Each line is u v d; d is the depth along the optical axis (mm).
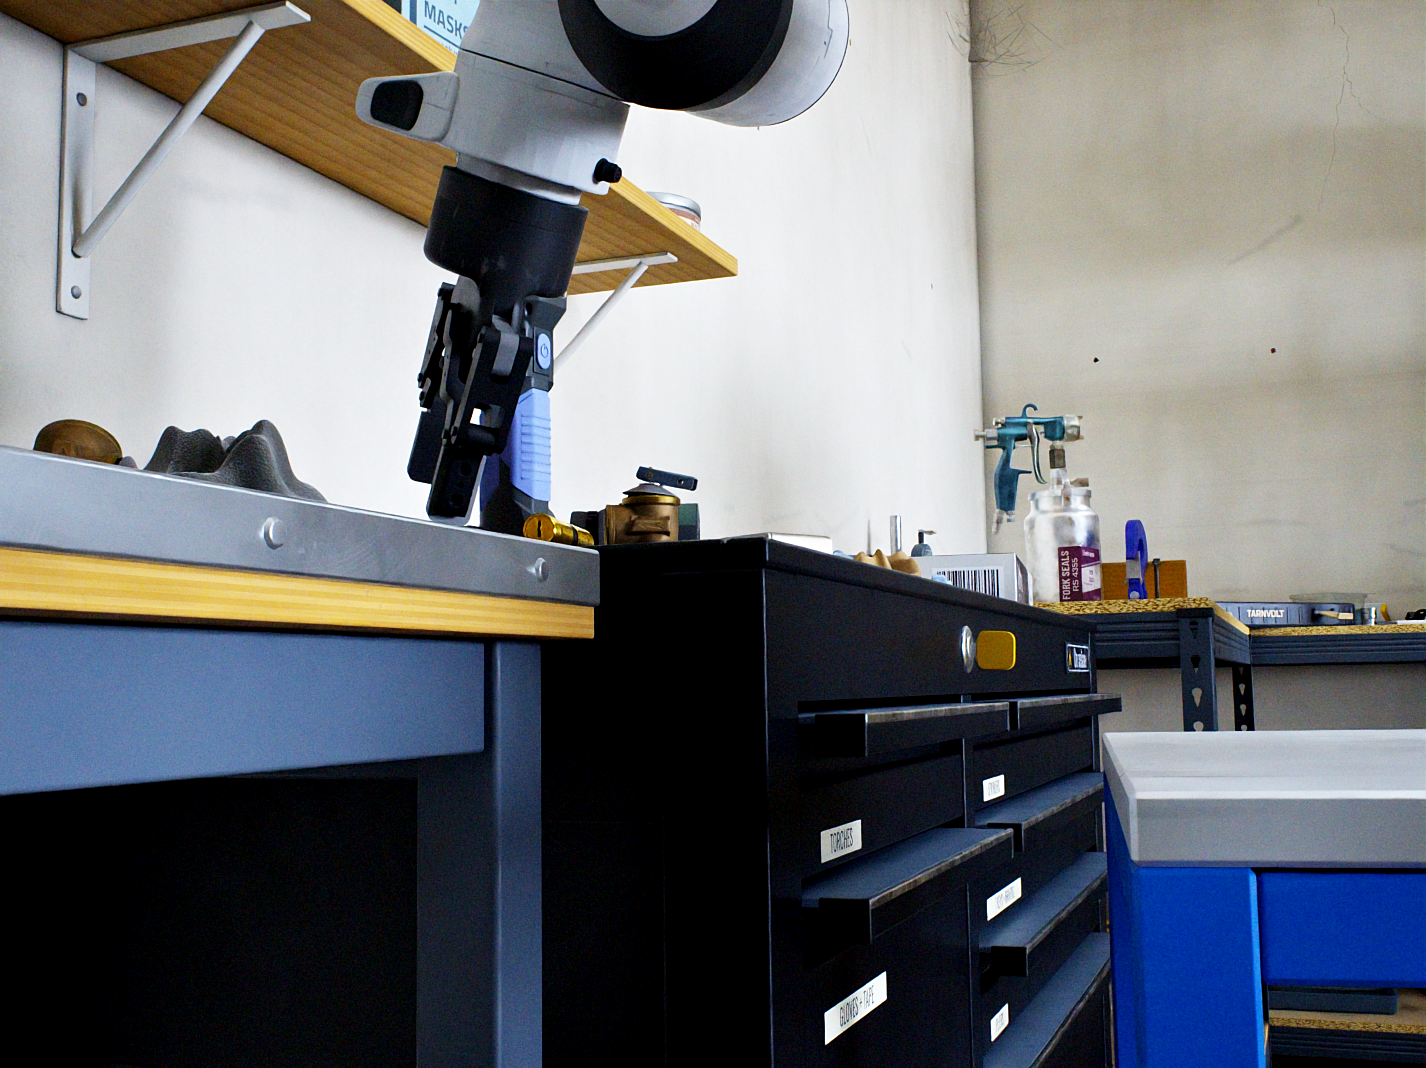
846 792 754
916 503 3062
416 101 750
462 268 746
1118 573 2089
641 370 1810
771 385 2254
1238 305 3562
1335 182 3512
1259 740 594
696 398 1971
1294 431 3495
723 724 650
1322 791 326
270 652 441
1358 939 322
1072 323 3692
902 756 914
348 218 1261
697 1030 642
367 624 447
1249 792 329
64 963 763
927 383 3207
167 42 965
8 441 917
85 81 986
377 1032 699
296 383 1184
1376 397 3441
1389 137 3480
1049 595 1973
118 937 753
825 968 708
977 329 3742
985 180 3798
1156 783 358
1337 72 3532
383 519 454
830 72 738
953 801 973
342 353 1244
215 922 734
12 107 933
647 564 667
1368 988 3025
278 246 1172
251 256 1141
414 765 568
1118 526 3612
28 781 356
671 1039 645
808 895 689
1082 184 3714
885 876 753
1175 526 3567
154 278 1042
